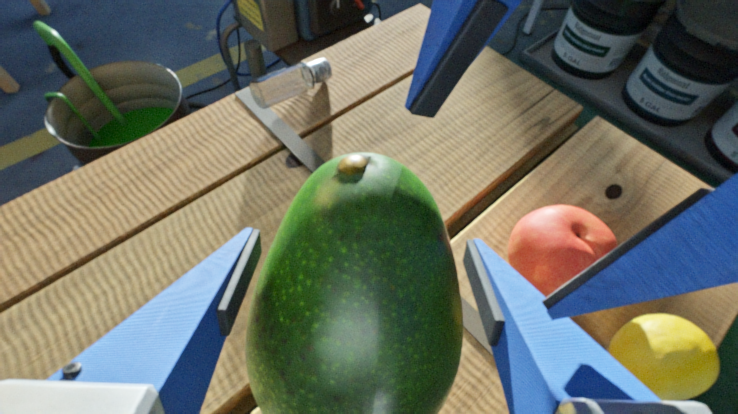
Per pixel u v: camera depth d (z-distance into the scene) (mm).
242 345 319
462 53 94
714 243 51
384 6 1838
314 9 1004
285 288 100
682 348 276
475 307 346
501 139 458
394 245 95
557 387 68
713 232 51
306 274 97
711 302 359
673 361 274
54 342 313
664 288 56
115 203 386
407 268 96
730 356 1024
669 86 1349
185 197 394
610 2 1342
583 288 66
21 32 1608
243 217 384
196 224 378
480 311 100
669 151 1407
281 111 466
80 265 356
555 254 299
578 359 74
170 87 1058
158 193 395
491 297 95
